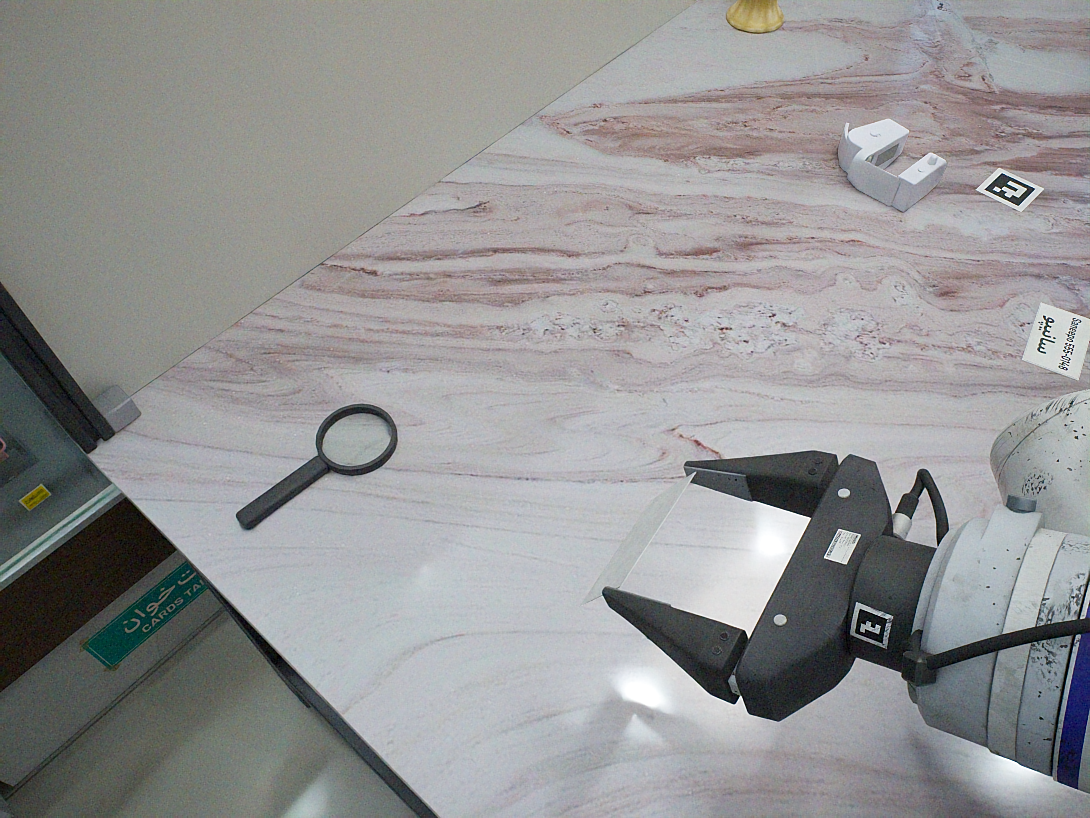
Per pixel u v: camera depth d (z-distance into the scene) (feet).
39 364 2.300
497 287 2.948
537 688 2.117
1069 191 3.180
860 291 2.899
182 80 2.261
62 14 1.950
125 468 2.535
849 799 1.949
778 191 3.217
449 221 3.157
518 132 3.471
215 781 4.339
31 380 2.282
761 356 2.738
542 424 2.597
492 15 3.033
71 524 3.626
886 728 2.041
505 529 2.384
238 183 2.578
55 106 2.047
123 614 4.259
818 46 3.797
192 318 2.721
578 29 3.460
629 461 2.510
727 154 3.356
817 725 2.049
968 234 3.054
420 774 2.002
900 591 1.194
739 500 2.423
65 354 2.434
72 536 3.637
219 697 4.595
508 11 3.085
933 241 3.036
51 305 2.319
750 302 2.880
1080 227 3.062
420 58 2.877
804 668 1.212
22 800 4.306
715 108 3.538
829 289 2.907
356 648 2.189
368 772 4.348
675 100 3.578
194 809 4.262
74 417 2.481
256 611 2.255
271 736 4.466
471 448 2.550
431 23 2.830
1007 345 2.742
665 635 1.330
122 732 4.496
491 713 2.083
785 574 1.303
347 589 2.287
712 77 3.672
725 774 1.987
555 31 3.353
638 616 1.384
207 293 2.713
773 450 2.522
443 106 3.090
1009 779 1.967
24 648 3.775
